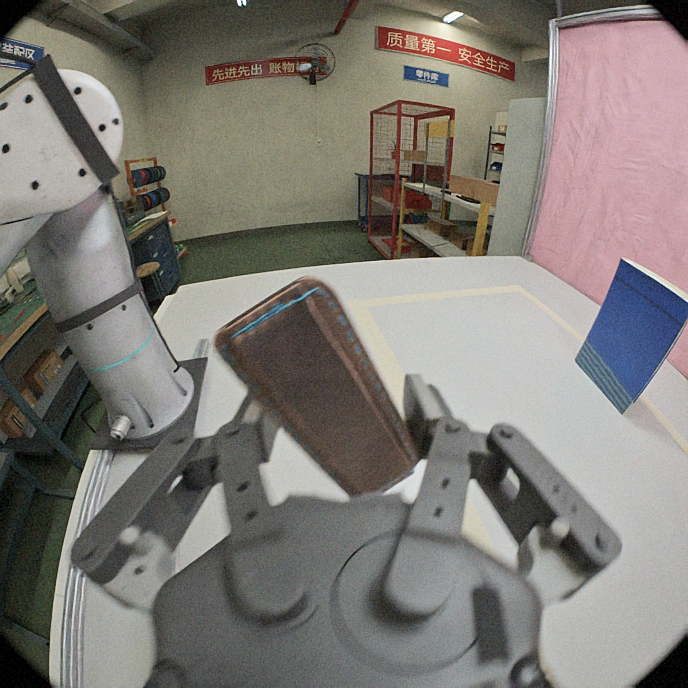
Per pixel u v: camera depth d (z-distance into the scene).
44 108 0.085
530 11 1.446
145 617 0.159
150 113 2.624
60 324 0.216
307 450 0.112
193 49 2.232
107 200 0.238
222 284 0.769
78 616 0.126
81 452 1.085
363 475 0.124
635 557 0.168
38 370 1.132
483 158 3.969
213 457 0.082
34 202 0.113
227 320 0.612
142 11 1.151
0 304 0.902
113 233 0.235
